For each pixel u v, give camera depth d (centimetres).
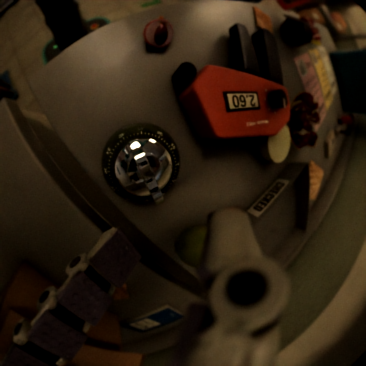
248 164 21.6
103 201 24.2
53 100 11.2
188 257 16.5
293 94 21.3
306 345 9.9
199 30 13.2
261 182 23.9
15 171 11.3
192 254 16.3
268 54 13.3
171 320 28.5
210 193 20.8
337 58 21.3
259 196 24.2
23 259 13.9
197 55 14.5
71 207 15.2
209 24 13.1
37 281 13.6
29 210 13.1
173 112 16.0
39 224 14.1
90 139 14.0
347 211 27.2
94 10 51.8
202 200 20.7
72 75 11.0
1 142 9.5
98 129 14.0
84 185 21.0
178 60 14.1
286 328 18.0
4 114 8.6
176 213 20.0
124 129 13.0
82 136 13.6
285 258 31.2
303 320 16.6
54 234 15.2
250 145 20.8
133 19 10.5
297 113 18.4
